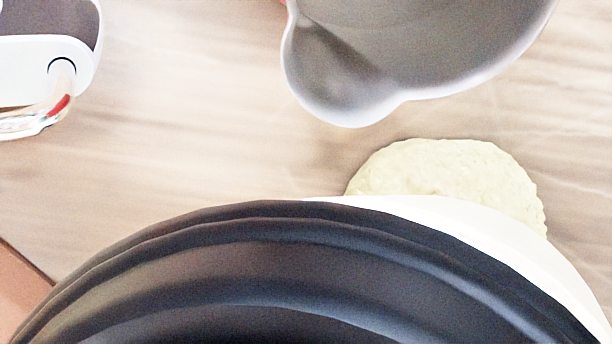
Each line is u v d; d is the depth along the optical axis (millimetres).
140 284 111
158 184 501
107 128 491
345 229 113
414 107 487
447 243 112
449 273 109
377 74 381
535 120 489
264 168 498
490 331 105
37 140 493
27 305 488
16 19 428
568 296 130
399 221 114
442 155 480
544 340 107
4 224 509
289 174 499
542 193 502
